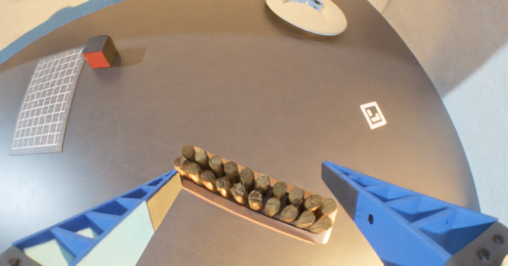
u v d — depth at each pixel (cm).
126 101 35.6
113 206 7.0
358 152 38.2
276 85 41.6
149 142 33.2
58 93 33.5
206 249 28.0
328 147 37.7
